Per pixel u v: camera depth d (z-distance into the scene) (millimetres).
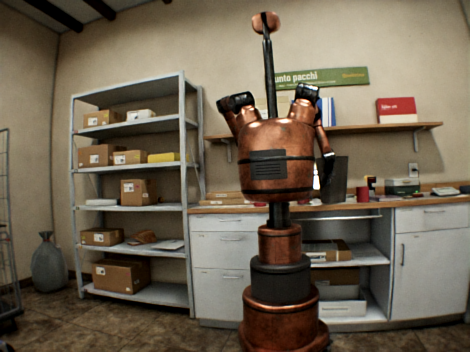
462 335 1259
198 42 2532
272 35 2355
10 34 2304
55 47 2980
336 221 2157
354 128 1941
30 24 2551
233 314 1755
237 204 1981
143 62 2678
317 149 2245
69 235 2879
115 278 2227
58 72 3000
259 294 1248
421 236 1474
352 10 2175
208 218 1812
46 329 1654
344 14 2194
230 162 2426
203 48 2517
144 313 2082
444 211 1410
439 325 1451
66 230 2892
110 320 1920
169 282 2549
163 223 2573
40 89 2800
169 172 2568
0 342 1168
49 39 2868
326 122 2110
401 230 1509
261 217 1727
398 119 1982
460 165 1929
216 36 2488
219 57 2474
